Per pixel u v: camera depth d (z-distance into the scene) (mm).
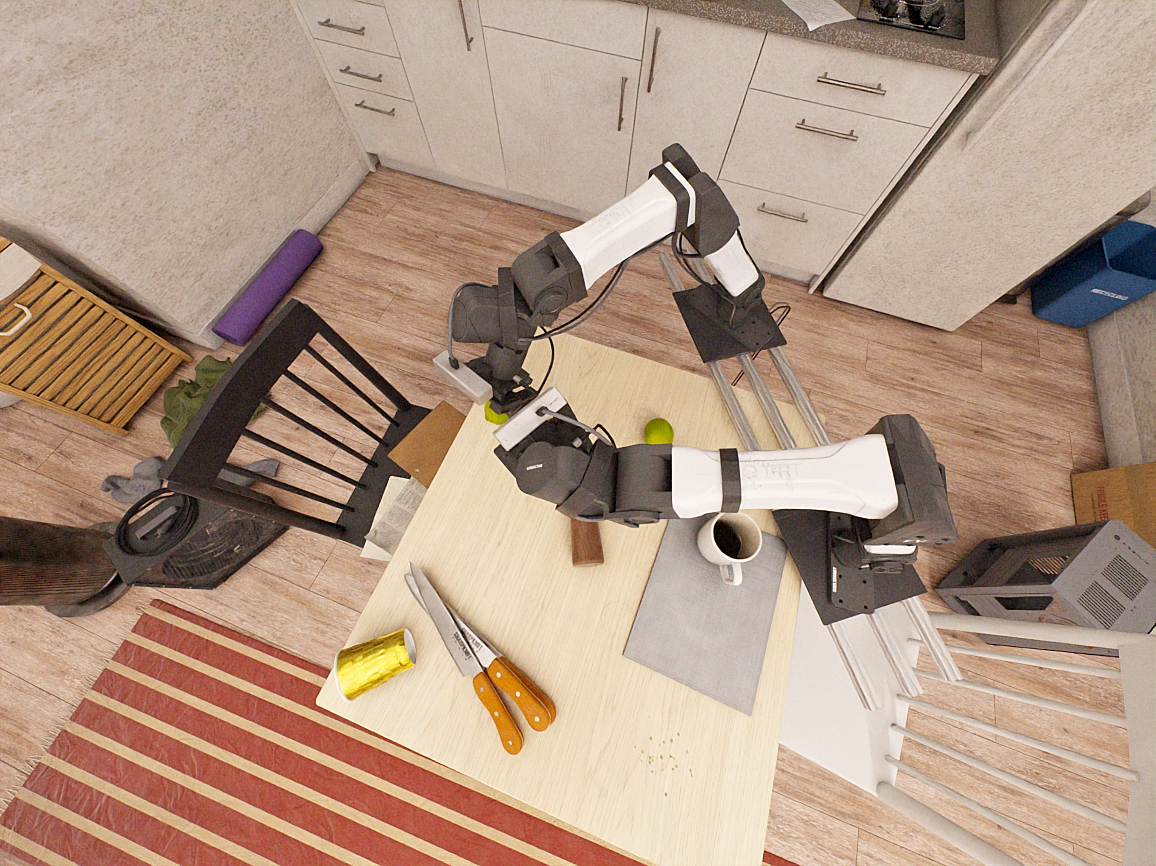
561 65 1446
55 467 1524
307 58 1712
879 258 1612
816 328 1832
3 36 1016
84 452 1549
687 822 575
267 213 1764
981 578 1308
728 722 622
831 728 859
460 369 543
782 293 1909
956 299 1648
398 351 1750
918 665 1310
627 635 667
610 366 870
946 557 1446
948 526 321
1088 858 1130
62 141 1160
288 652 1297
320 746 1198
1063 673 1308
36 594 1172
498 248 1993
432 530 729
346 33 1609
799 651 916
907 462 321
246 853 1103
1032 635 720
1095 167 1167
